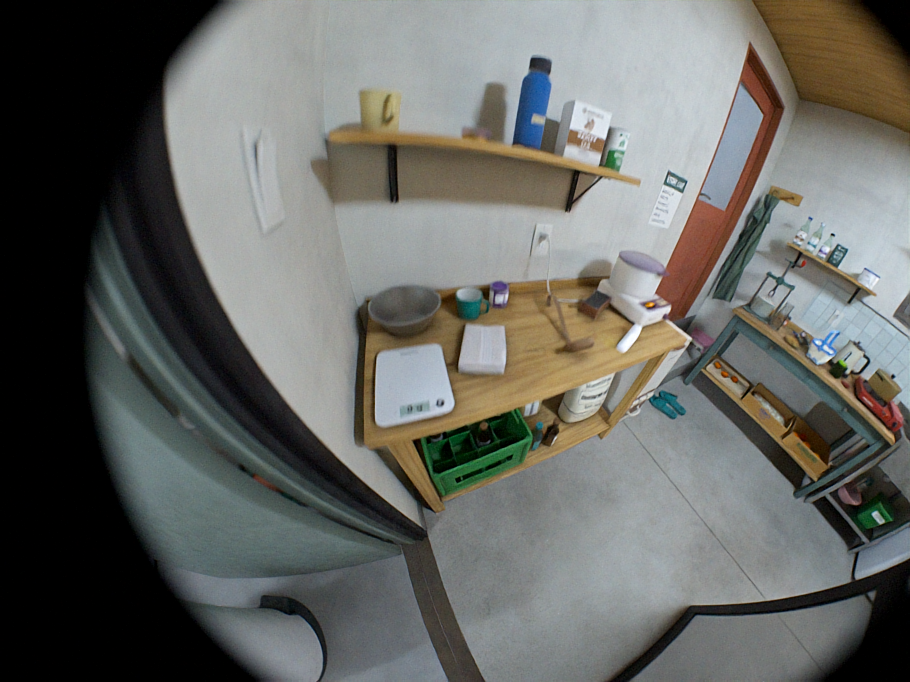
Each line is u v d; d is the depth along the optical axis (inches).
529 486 42.78
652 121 28.58
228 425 6.24
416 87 16.07
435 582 26.55
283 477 9.07
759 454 55.03
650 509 41.72
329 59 11.10
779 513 40.36
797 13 14.26
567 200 31.25
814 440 47.68
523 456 38.51
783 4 14.29
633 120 27.41
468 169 23.19
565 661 19.76
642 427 58.66
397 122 14.16
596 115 20.32
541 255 35.07
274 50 4.93
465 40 14.95
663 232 45.40
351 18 9.66
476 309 27.94
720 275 75.03
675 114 29.18
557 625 24.27
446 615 23.02
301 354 10.77
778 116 40.18
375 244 23.13
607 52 20.15
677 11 18.05
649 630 23.59
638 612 26.17
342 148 16.26
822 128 36.58
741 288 69.39
